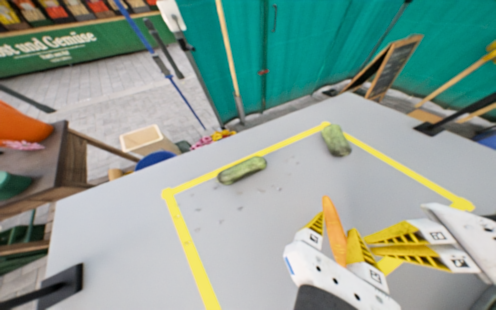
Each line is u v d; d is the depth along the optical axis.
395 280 0.222
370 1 1.224
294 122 0.465
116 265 0.256
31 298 0.202
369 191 0.310
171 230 0.286
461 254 0.150
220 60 1.057
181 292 0.228
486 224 0.141
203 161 0.389
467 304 0.202
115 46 3.438
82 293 0.235
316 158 0.372
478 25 1.189
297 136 0.425
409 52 1.342
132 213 0.312
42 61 3.118
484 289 0.210
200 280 0.236
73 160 0.629
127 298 0.228
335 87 2.117
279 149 0.399
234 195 0.324
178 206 0.316
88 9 2.971
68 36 3.001
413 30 1.454
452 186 0.306
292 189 0.324
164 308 0.218
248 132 0.449
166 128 1.766
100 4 2.950
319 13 1.085
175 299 0.224
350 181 0.327
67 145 0.655
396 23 1.510
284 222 0.283
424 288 0.215
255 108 1.689
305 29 1.138
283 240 0.264
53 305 0.228
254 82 1.352
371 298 0.123
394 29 1.548
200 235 0.277
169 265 0.251
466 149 0.362
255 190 0.328
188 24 0.796
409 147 0.376
